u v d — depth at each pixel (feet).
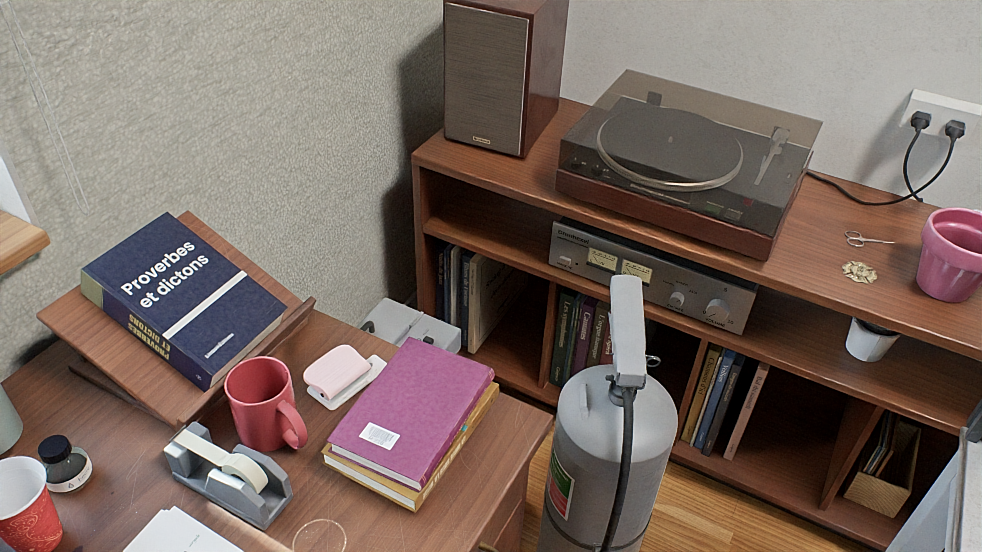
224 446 3.352
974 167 5.133
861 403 5.588
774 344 5.111
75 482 3.120
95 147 3.675
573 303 5.833
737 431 5.767
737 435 5.791
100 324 3.427
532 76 5.122
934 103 4.893
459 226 5.934
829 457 6.047
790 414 6.355
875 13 4.893
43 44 3.272
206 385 3.382
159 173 4.079
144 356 3.425
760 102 5.585
